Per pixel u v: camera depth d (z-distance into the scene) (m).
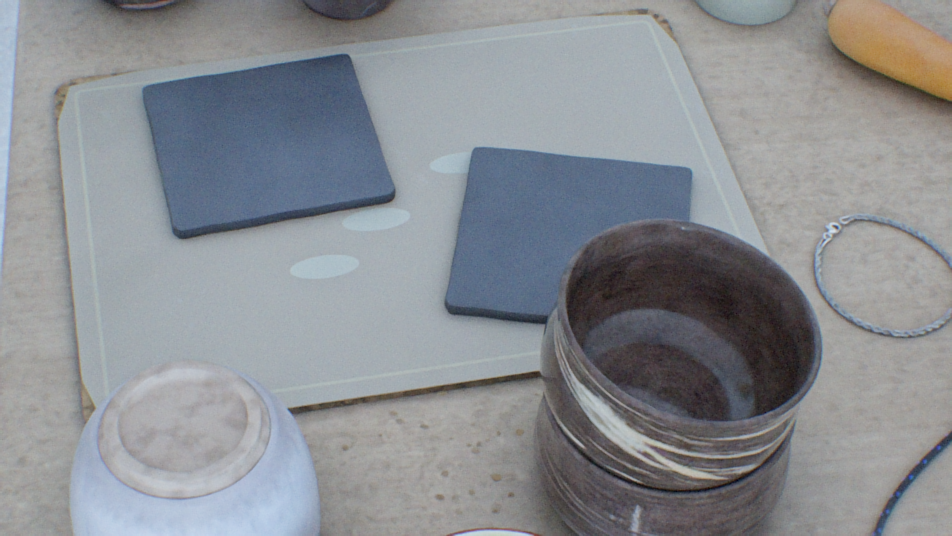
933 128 0.912
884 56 0.919
